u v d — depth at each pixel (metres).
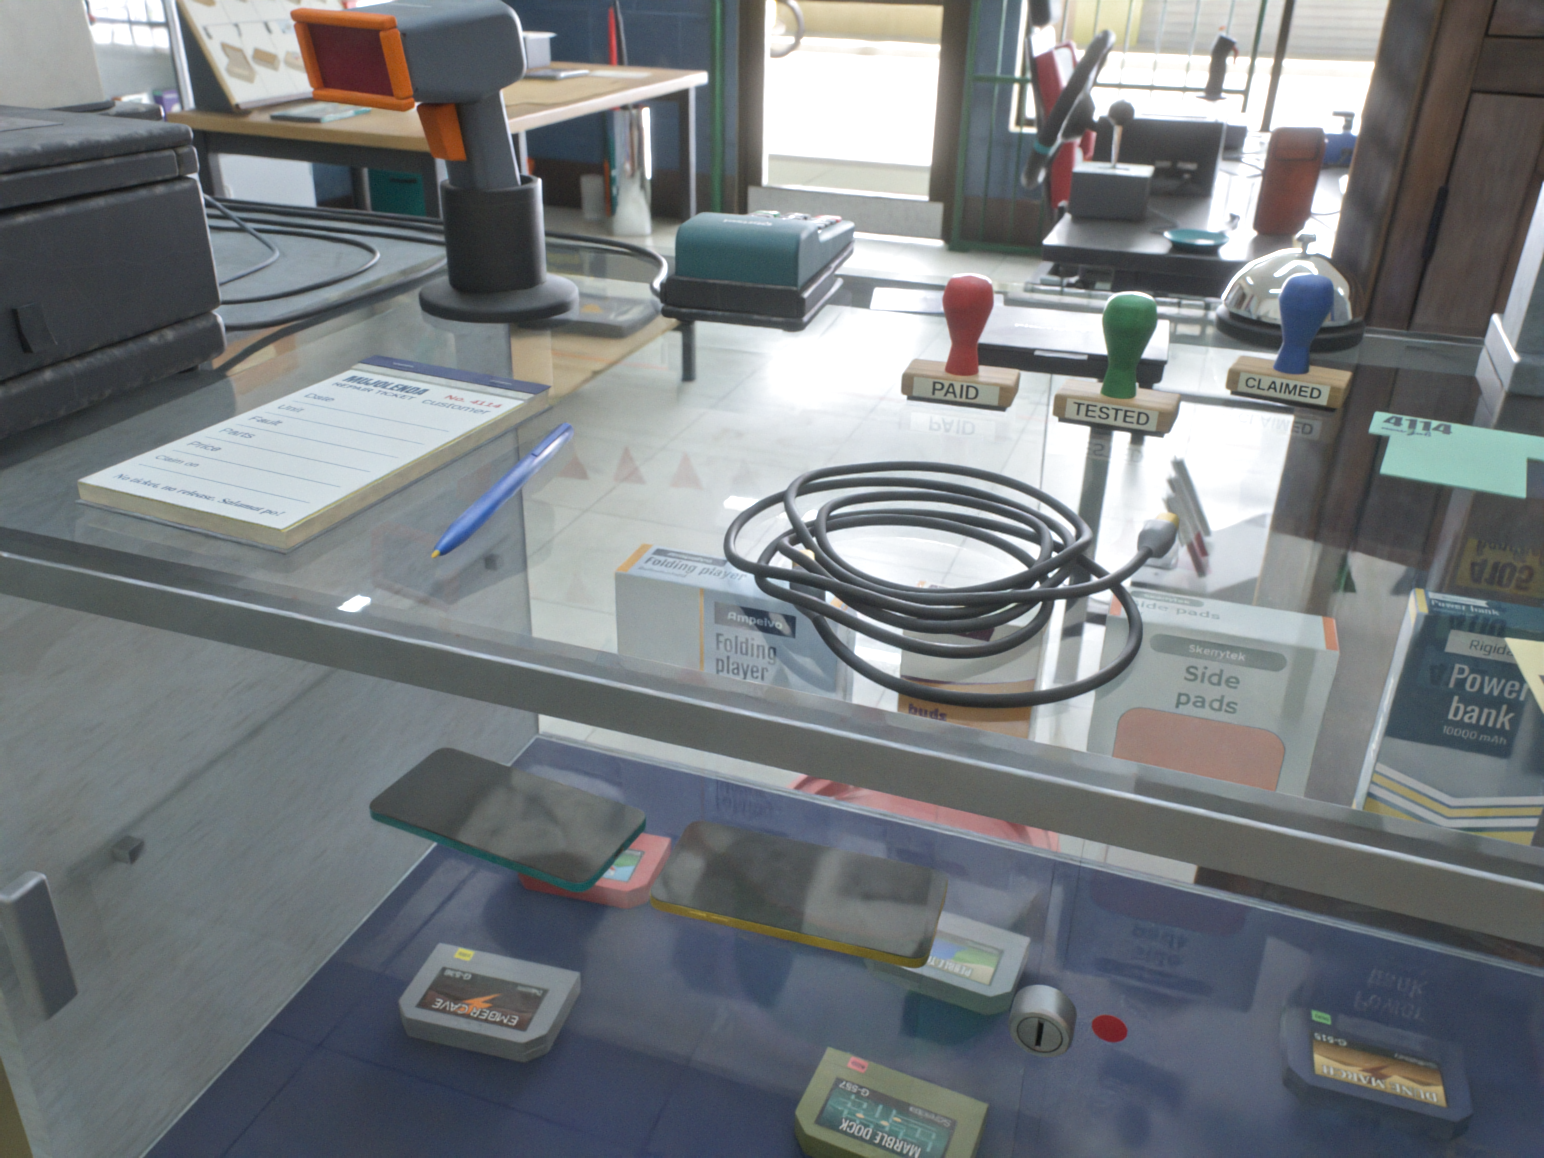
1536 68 1.117
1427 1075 0.857
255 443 0.573
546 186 5.652
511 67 0.740
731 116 5.240
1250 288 0.766
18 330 0.578
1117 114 1.984
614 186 5.095
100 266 0.612
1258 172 2.435
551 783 0.774
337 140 2.301
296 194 4.081
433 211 2.323
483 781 0.775
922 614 0.452
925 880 0.703
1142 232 1.950
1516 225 1.165
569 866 0.707
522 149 3.476
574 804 0.756
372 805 0.752
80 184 0.595
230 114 2.402
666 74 3.194
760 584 0.465
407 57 0.677
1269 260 0.772
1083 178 2.013
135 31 3.783
